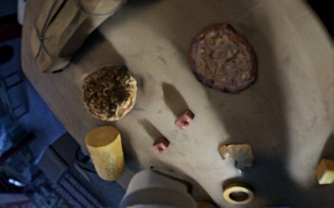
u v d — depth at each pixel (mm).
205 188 318
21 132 3685
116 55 216
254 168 218
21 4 292
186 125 210
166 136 278
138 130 305
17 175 8227
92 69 259
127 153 381
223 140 221
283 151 169
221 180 277
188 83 194
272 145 176
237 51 127
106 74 185
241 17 105
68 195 4047
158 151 276
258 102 156
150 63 201
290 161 169
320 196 151
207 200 344
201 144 249
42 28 150
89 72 268
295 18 66
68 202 3954
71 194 4123
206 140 238
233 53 130
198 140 247
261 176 219
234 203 283
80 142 497
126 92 198
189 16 133
